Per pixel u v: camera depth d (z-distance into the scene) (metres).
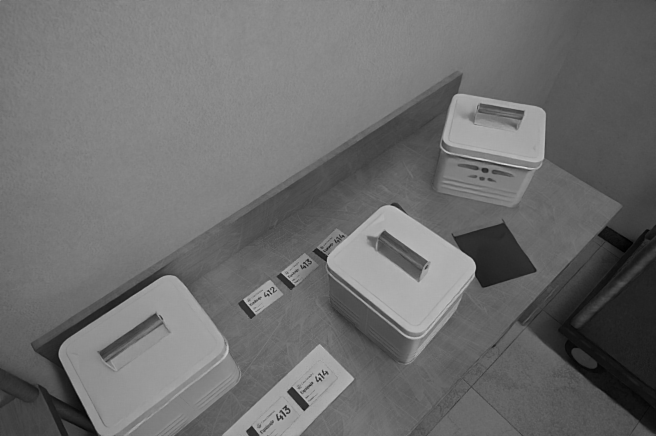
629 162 1.690
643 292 1.543
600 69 1.585
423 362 0.800
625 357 1.410
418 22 0.916
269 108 0.776
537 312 1.760
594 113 1.689
